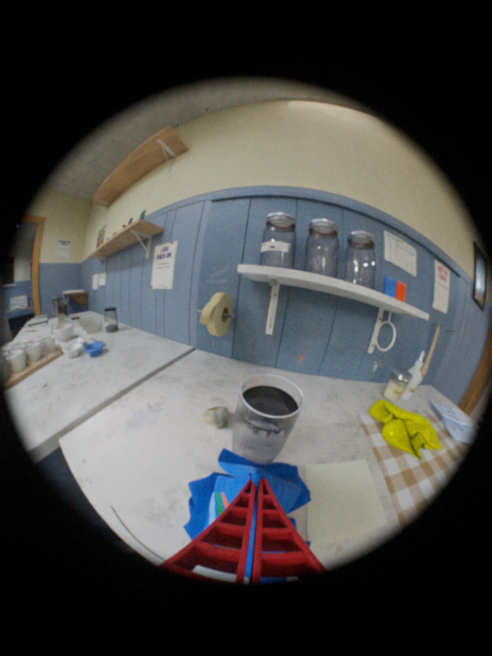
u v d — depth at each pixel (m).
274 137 0.202
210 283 0.414
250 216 0.331
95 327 0.482
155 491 0.066
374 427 0.170
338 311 0.337
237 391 0.301
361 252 0.273
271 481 0.055
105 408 0.144
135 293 0.547
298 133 0.168
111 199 0.441
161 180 0.362
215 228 0.365
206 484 0.093
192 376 0.328
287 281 0.281
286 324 0.385
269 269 0.231
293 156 0.230
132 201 0.432
